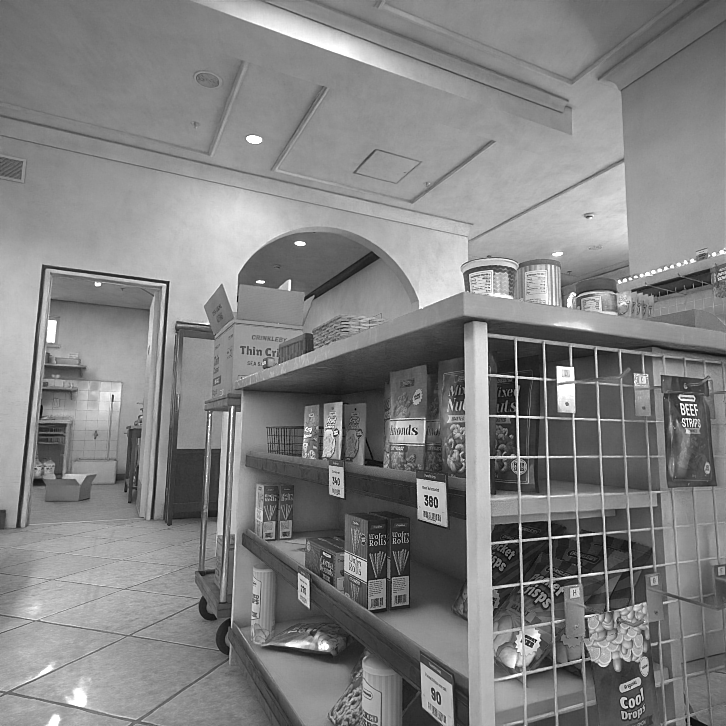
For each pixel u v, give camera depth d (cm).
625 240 669.1
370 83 344.0
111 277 453.9
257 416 176.0
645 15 315.8
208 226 495.6
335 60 323.6
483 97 365.0
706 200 305.9
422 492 75.7
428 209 584.2
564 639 75.1
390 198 554.1
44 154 442.8
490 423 72.9
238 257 504.8
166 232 478.4
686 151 318.9
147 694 150.4
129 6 286.1
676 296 301.9
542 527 97.8
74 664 169.5
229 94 392.1
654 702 62.5
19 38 341.6
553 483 90.6
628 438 84.9
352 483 97.9
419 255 596.4
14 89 392.0
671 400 70.1
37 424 425.7
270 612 155.2
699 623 80.5
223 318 201.7
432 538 132.4
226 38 307.3
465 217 604.3
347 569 104.3
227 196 506.9
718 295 253.2
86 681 158.1
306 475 120.2
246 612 167.6
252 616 155.5
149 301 807.0
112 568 288.0
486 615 61.3
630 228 349.4
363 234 567.7
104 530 398.8
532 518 78.3
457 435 76.2
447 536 126.8
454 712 66.1
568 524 94.5
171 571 282.6
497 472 78.5
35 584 257.8
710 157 305.7
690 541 81.8
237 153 473.7
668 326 79.7
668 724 76.3
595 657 59.6
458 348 87.1
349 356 97.6
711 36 310.9
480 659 60.3
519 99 380.0
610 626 61.1
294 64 327.6
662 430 81.3
